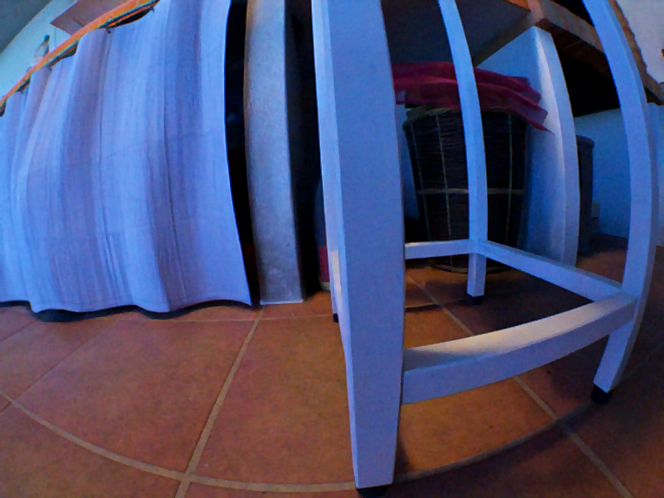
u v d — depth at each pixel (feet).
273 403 0.896
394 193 0.348
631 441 0.321
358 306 0.375
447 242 1.515
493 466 0.506
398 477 0.550
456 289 1.935
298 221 2.135
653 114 1.868
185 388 0.944
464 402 0.805
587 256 2.377
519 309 1.449
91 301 1.560
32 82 1.019
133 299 1.742
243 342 1.371
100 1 2.109
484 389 0.848
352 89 0.316
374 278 0.368
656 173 0.376
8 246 1.458
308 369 1.118
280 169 1.749
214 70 1.427
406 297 1.879
